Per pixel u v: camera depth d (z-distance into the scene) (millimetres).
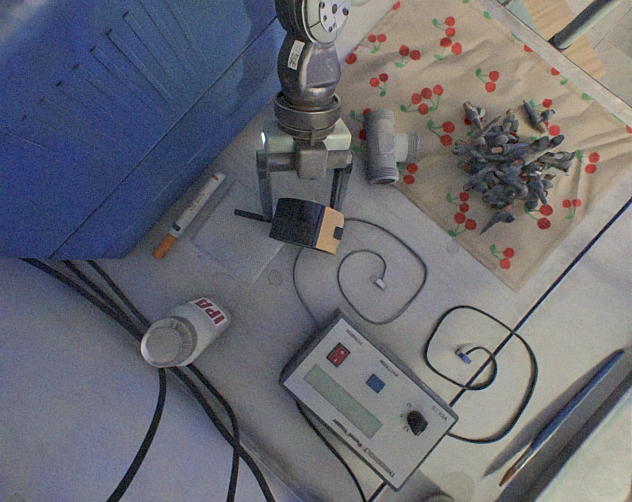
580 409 347
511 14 372
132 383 299
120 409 266
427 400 307
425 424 287
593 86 367
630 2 1205
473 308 350
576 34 415
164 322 254
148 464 244
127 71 188
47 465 198
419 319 353
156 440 267
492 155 338
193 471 269
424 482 343
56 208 220
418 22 370
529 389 348
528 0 574
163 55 200
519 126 363
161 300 355
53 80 160
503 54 368
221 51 238
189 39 205
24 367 238
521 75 366
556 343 351
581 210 358
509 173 323
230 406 321
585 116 363
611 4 372
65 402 237
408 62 368
